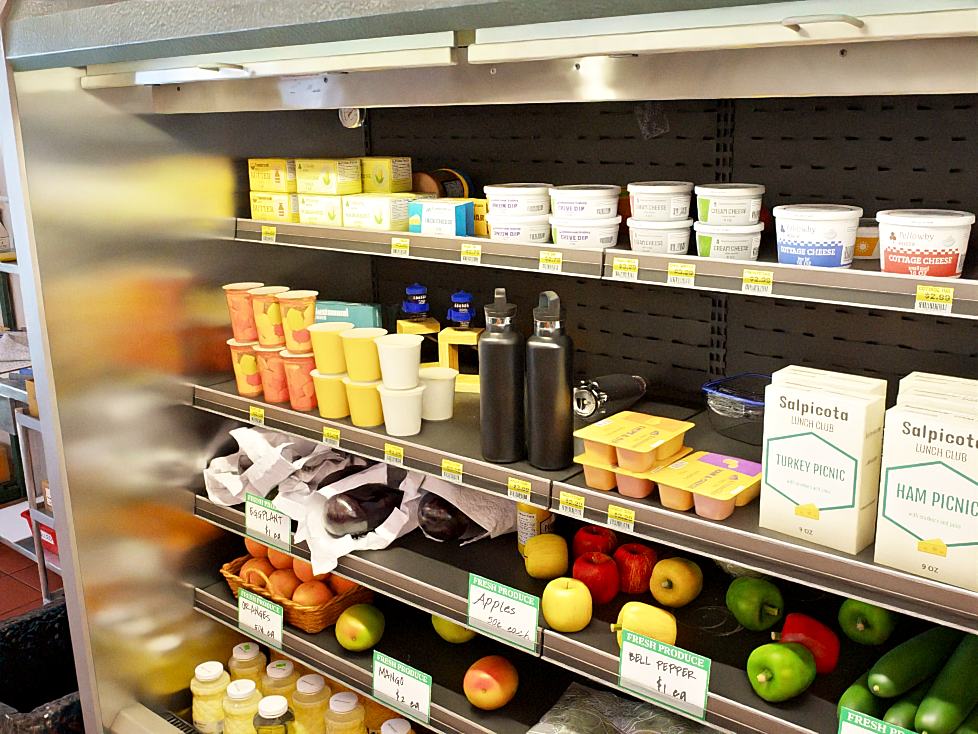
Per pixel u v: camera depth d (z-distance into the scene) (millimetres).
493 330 1550
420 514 1832
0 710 2090
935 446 1143
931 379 1299
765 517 1327
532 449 1560
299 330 1861
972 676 1241
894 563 1206
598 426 1505
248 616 2022
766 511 1324
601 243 1586
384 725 1888
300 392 1890
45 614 2510
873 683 1254
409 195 1870
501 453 1584
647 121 1848
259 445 1929
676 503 1391
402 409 1714
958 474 1130
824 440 1244
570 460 1563
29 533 3995
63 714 2107
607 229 1583
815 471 1261
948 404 1198
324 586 1983
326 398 1831
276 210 2016
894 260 1261
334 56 1350
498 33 1181
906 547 1191
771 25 956
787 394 1269
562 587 1557
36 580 4046
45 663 2518
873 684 1254
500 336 1544
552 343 1506
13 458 4467
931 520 1162
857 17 904
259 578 2065
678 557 1635
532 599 1539
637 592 1649
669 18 1036
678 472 1421
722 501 1344
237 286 1980
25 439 3389
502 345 1540
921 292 1223
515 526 1864
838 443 1231
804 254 1332
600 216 1575
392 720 1902
